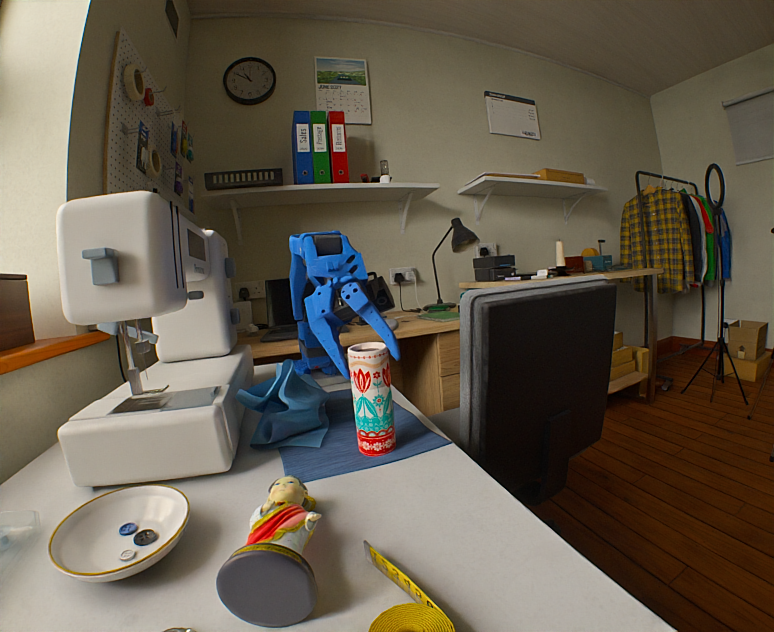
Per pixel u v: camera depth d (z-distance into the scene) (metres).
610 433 1.531
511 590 0.148
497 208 1.984
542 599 0.137
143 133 0.792
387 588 0.160
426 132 1.819
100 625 0.111
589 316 0.625
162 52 1.049
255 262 1.579
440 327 1.171
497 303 0.517
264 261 1.593
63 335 0.561
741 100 1.695
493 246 1.946
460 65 1.868
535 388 0.581
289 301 1.376
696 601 0.538
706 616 0.485
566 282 0.625
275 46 1.530
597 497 1.084
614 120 2.327
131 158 0.834
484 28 1.784
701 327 2.317
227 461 0.283
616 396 1.963
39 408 0.420
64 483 0.244
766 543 0.596
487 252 1.907
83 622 0.109
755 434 1.137
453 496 0.243
